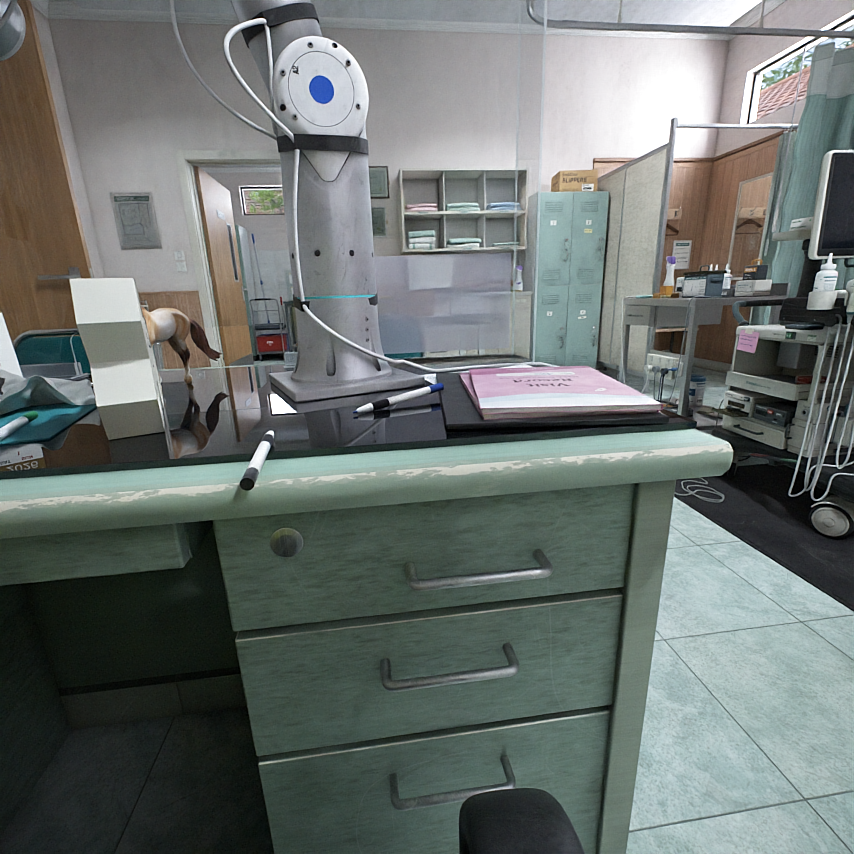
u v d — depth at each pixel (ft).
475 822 0.754
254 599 1.424
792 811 2.613
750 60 13.856
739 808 2.638
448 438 1.447
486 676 1.477
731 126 11.353
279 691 1.533
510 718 1.701
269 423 1.698
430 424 1.611
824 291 4.961
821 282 4.962
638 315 8.622
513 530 1.476
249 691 1.518
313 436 1.518
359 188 2.058
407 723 1.644
